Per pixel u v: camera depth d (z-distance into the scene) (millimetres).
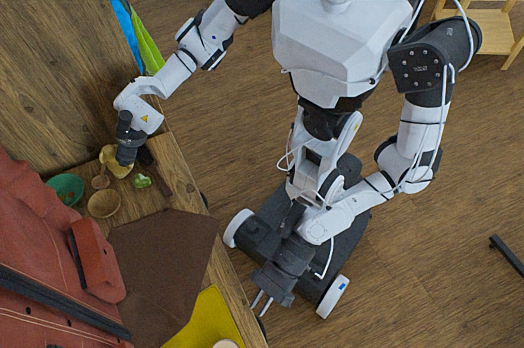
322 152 1277
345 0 817
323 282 1746
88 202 1286
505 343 1809
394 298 1911
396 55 812
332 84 915
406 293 1920
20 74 1062
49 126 1231
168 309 1140
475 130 2360
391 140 1011
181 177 1354
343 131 1191
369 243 2045
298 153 1347
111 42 1099
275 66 2669
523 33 2350
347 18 835
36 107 1159
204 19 1095
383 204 2149
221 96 2559
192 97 2562
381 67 874
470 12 2637
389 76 2587
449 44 775
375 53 815
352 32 818
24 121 1180
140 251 1229
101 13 1024
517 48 2423
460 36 796
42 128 1226
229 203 2183
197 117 2482
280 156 2321
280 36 899
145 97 1303
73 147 1341
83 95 1195
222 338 1099
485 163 2250
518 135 2332
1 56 1006
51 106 1178
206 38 1122
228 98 2549
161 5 3000
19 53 1018
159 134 1473
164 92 1127
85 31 1043
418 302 1899
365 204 990
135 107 1093
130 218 1286
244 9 975
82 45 1070
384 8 836
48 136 1260
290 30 877
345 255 1845
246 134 2406
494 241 1938
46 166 1357
